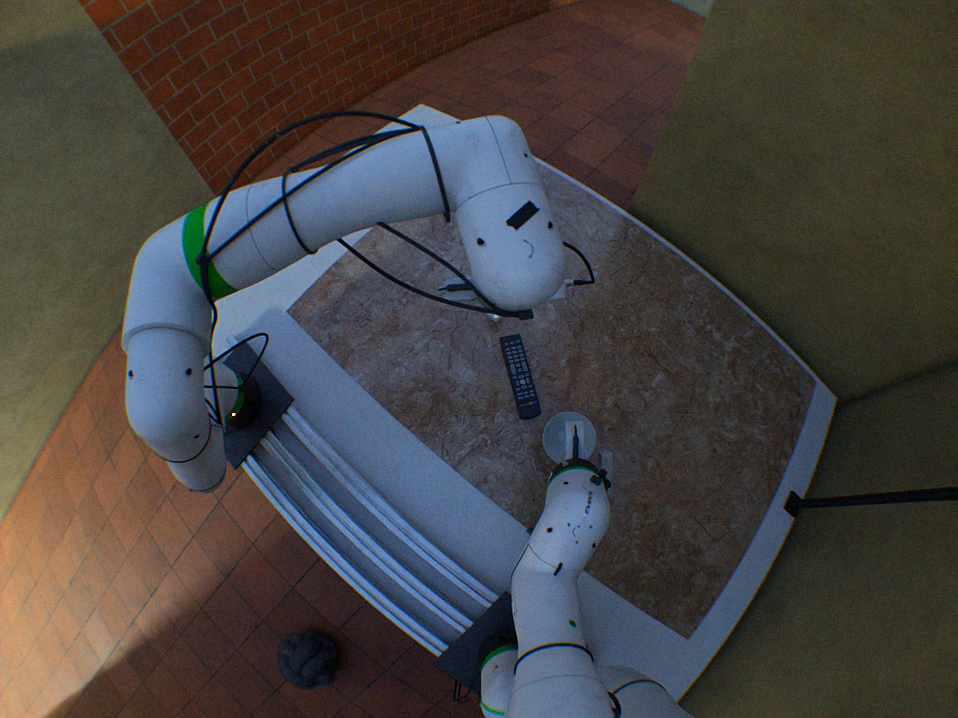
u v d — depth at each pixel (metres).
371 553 0.768
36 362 1.436
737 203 0.823
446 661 0.673
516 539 0.815
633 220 1.107
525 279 0.367
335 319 0.999
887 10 0.247
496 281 0.379
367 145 0.374
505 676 0.500
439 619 0.749
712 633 0.695
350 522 0.792
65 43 0.760
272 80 1.902
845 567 0.552
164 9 1.016
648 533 0.804
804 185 0.622
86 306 1.661
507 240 0.367
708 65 0.582
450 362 0.956
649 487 0.843
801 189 0.636
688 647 0.688
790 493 0.805
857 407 0.844
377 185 0.369
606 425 0.898
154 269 0.334
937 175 0.345
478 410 0.916
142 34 1.021
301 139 2.493
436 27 2.581
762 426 0.879
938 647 0.249
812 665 0.447
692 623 0.710
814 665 0.443
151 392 0.298
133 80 1.151
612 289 1.021
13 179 0.891
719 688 0.624
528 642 0.387
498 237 0.369
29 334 1.326
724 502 0.817
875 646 0.351
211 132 1.813
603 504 0.509
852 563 0.539
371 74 2.527
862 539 0.553
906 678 0.263
